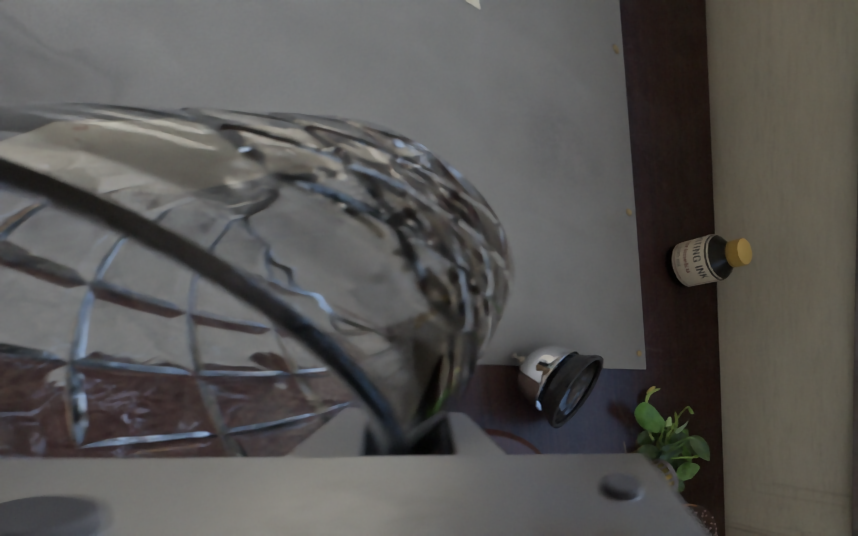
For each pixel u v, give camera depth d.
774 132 0.596
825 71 0.548
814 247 0.582
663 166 0.569
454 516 0.053
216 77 0.287
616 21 0.503
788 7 0.566
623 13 0.514
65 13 0.247
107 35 0.257
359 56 0.338
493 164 0.409
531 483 0.064
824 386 0.598
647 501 0.068
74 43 0.250
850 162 0.542
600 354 0.504
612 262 0.511
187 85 0.279
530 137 0.434
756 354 0.657
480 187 0.401
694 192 0.615
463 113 0.390
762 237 0.627
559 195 0.458
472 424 0.117
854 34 0.524
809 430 0.620
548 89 0.446
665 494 0.072
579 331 0.482
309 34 0.318
